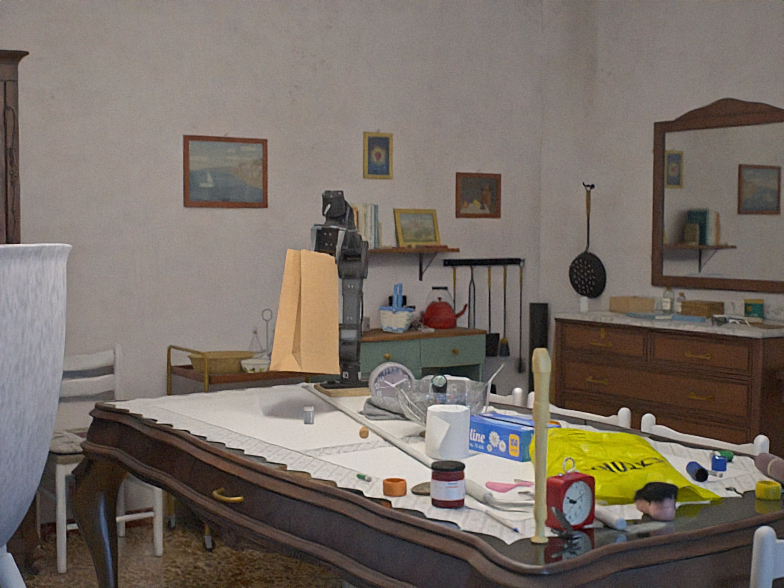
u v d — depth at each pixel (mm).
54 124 4620
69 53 4640
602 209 5770
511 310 6077
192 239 4997
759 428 4393
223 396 3453
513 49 5990
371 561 2071
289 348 3024
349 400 3384
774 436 4456
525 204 6094
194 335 5027
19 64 4527
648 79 5482
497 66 5934
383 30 5514
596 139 5789
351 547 2139
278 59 5193
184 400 3372
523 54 6031
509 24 5965
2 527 2323
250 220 5155
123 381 4848
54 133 4622
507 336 6071
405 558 2005
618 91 5650
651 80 5466
